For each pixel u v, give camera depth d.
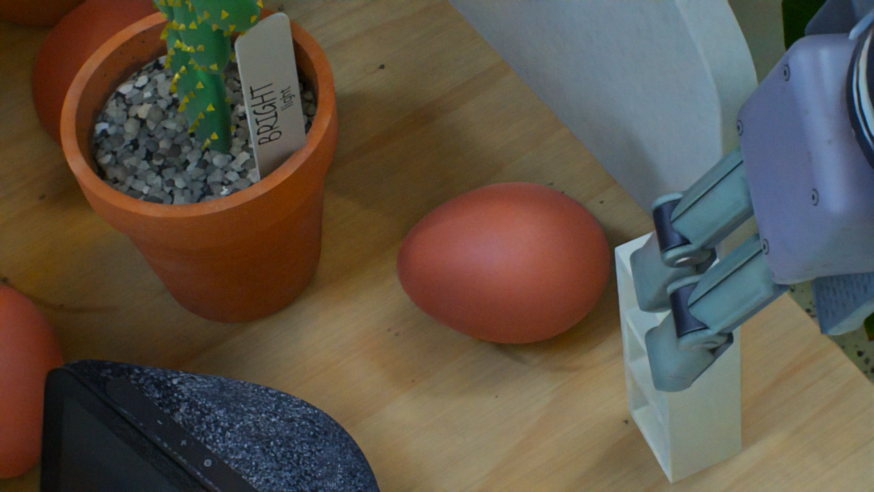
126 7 0.913
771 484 0.809
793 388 0.832
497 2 0.912
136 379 0.768
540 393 0.844
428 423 0.841
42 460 0.809
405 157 0.918
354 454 0.779
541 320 0.823
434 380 0.852
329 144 0.819
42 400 0.820
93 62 0.840
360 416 0.847
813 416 0.824
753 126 0.604
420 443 0.837
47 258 0.908
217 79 0.786
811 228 0.576
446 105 0.932
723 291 0.641
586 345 0.854
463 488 0.823
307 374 0.860
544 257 0.815
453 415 0.842
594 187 0.898
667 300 0.708
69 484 0.802
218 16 0.715
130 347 0.877
